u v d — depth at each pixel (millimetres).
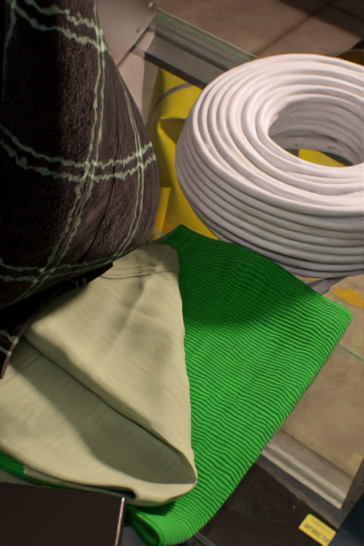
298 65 581
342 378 1673
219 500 410
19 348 454
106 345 453
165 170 1733
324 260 500
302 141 598
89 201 391
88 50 351
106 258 444
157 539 374
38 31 329
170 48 697
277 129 580
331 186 497
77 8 336
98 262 441
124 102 412
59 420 426
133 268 490
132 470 409
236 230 508
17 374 442
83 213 393
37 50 333
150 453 419
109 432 424
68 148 363
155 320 461
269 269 495
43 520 360
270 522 899
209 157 508
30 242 383
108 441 421
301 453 1552
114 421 429
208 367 461
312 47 2453
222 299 493
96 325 463
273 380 455
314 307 485
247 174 499
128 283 483
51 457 409
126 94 426
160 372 438
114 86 389
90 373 433
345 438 1581
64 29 333
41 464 404
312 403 1627
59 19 330
